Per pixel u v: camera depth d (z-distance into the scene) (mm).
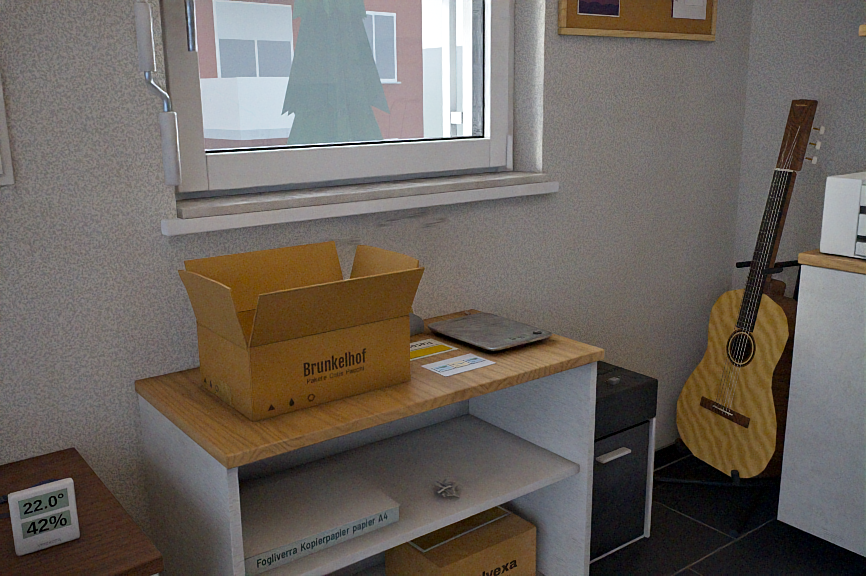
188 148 1546
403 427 1861
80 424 1438
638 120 2172
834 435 1903
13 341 1348
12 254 1324
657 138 2231
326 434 1261
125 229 1424
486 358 1575
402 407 1342
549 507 1794
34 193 1327
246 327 1475
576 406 1681
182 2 1491
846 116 2215
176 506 1401
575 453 1704
